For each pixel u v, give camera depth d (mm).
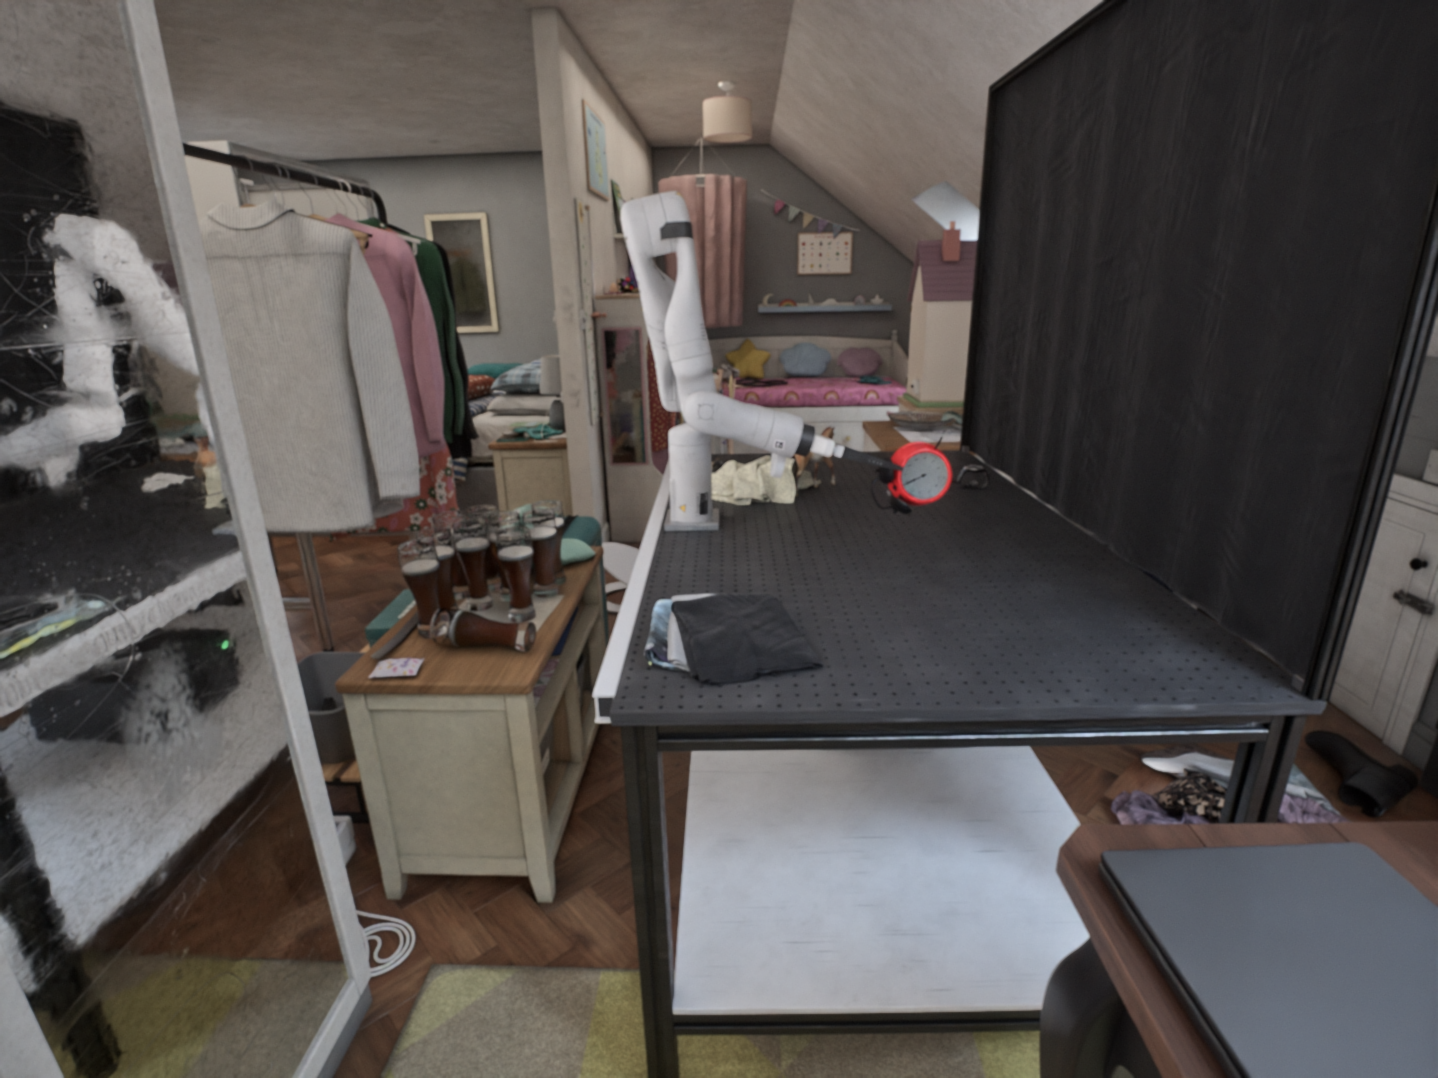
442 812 1563
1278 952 490
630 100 4368
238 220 1616
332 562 3714
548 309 6297
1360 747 2077
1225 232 1113
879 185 4563
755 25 3139
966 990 1136
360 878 1694
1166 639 1095
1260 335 1044
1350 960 482
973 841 1444
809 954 1207
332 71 3611
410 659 1485
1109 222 1449
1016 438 1963
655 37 3265
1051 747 2122
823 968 1181
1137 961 510
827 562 1429
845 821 1508
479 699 1461
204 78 3633
